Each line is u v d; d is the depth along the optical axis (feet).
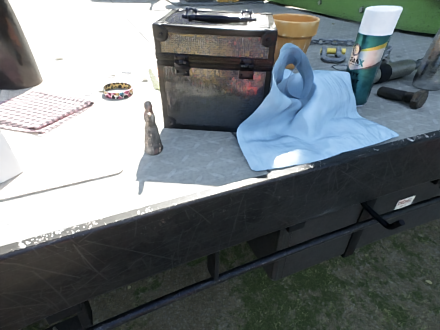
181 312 4.152
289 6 6.390
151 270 1.370
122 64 2.859
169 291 4.394
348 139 1.694
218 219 1.374
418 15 4.010
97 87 2.358
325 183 1.579
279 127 1.857
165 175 1.452
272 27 1.525
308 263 3.222
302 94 1.883
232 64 1.599
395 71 2.570
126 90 2.335
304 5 5.767
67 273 1.167
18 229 1.158
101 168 1.467
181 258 1.416
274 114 1.683
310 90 1.882
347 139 1.693
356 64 2.055
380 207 3.182
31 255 1.054
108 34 3.802
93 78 2.516
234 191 1.318
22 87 2.218
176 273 4.635
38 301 1.184
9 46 2.083
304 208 1.630
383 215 2.222
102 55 3.063
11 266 1.047
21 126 1.757
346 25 4.744
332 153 1.607
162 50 1.584
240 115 1.769
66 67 2.703
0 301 1.111
